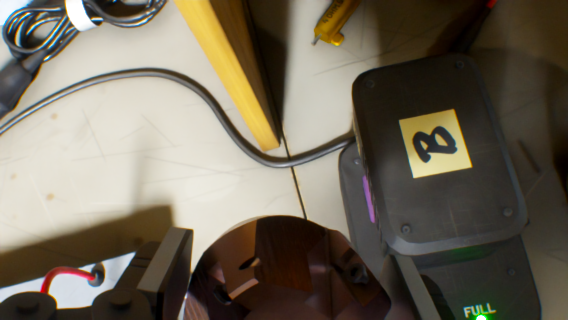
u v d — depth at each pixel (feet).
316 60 1.328
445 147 0.728
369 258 0.894
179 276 0.428
